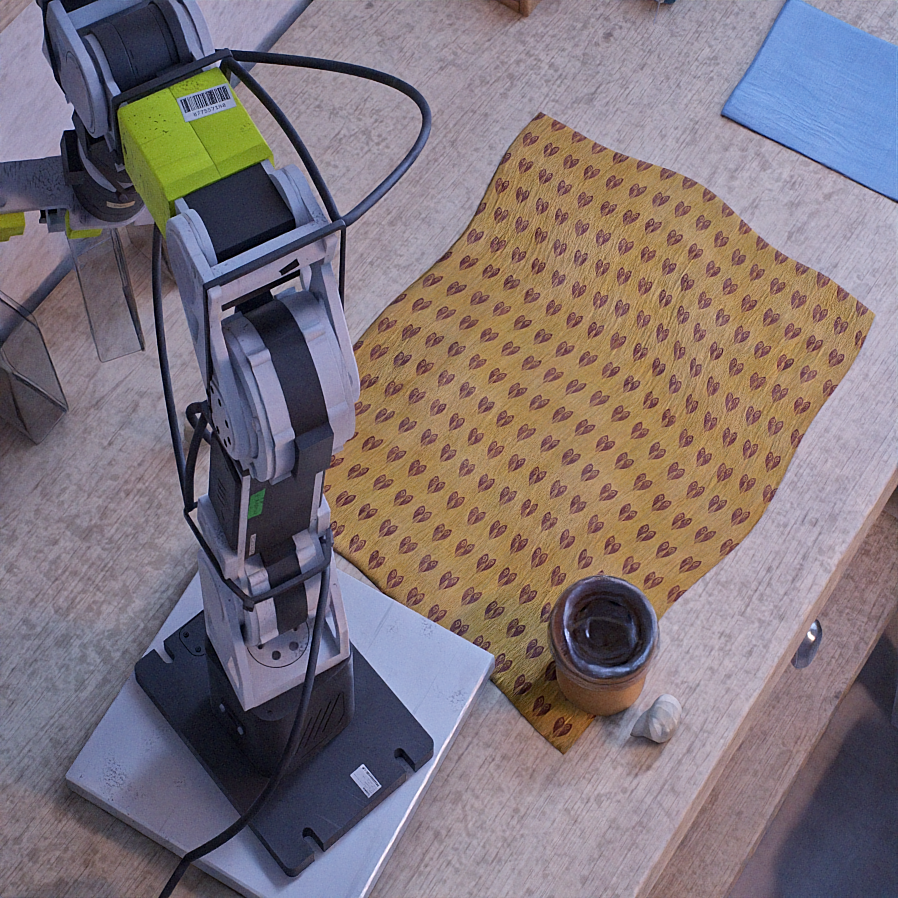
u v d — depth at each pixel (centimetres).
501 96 197.6
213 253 130.7
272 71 199.2
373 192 133.6
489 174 192.8
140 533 173.2
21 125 176.9
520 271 187.0
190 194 133.7
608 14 203.0
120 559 171.9
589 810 160.7
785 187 192.1
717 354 182.4
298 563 150.3
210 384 134.3
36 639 168.1
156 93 138.6
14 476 176.0
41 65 176.2
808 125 195.5
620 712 164.9
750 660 167.3
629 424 178.7
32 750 163.1
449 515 174.0
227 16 196.1
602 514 174.1
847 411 179.5
